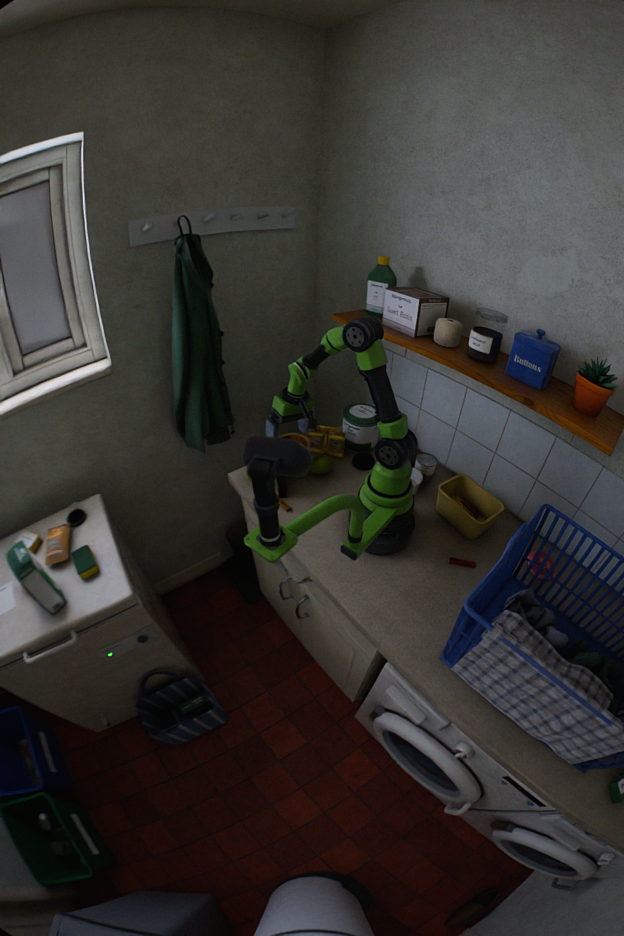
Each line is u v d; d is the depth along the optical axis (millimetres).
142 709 1041
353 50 563
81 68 293
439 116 582
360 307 1190
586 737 352
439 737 686
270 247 1106
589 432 540
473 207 691
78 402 971
